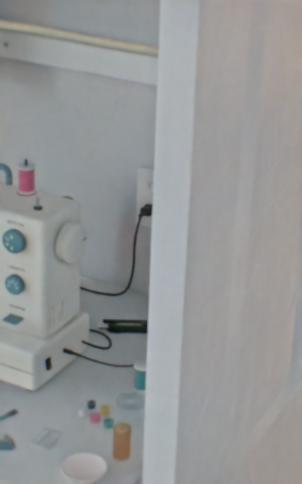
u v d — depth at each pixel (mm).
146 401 988
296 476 1467
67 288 1729
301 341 1332
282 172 1113
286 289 1225
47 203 1686
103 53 1883
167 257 918
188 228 898
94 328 1913
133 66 1862
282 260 1185
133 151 1943
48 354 1709
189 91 849
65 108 1983
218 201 949
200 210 914
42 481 1504
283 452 1369
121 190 1987
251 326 1134
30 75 1996
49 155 2041
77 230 1666
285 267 1202
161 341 954
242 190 1023
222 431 1137
